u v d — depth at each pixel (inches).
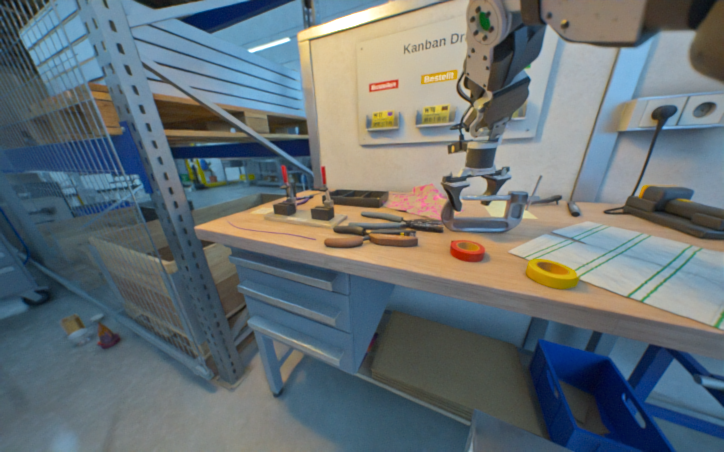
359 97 36.96
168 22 31.85
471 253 15.36
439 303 44.77
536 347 31.91
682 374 31.60
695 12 5.07
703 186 24.84
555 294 12.07
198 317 36.28
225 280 41.97
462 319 43.77
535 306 12.29
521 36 10.07
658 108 22.71
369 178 41.91
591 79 25.67
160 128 26.53
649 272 13.49
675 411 30.28
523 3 7.84
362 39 34.36
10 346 51.35
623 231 19.30
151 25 30.46
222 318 37.04
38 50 34.26
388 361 33.53
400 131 36.04
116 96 24.29
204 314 34.77
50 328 56.28
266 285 26.18
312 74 39.55
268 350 34.72
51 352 49.32
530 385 31.73
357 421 34.74
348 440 32.54
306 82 40.29
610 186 28.08
